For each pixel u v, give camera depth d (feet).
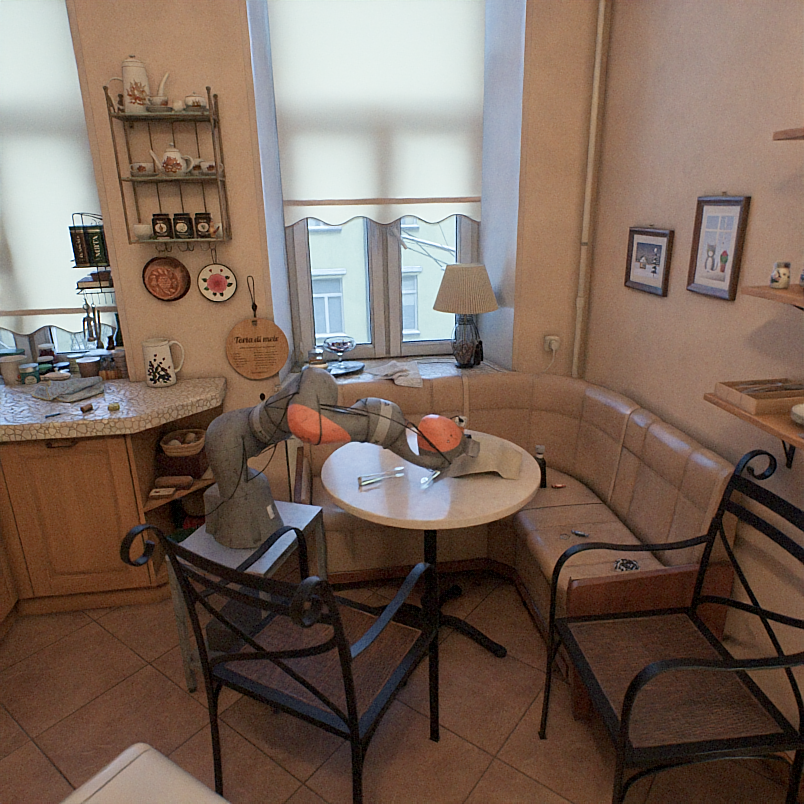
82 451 7.686
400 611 8.002
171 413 7.911
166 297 8.467
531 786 5.869
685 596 6.248
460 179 9.705
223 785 5.940
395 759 6.180
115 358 9.250
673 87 6.982
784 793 5.752
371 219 9.698
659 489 7.035
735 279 6.087
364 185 9.533
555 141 8.744
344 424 5.519
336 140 9.274
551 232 9.151
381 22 8.861
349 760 6.179
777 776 5.915
